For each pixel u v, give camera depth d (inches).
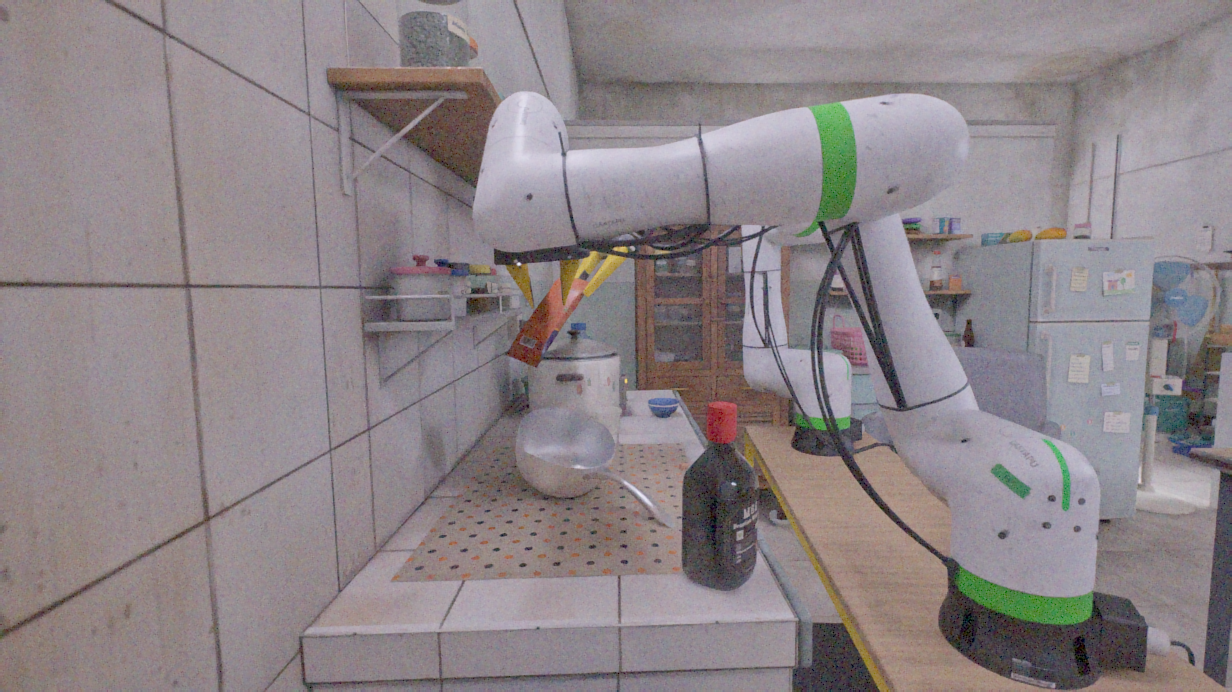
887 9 160.27
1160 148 186.51
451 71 26.06
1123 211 200.44
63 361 13.45
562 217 22.71
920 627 25.98
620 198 22.48
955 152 21.12
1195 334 176.08
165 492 16.42
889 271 28.89
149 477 15.87
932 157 21.06
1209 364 170.30
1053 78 215.30
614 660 23.57
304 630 23.29
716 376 103.19
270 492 21.34
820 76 210.51
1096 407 99.33
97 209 14.40
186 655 17.12
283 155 22.49
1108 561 90.75
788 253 101.23
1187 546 95.62
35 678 12.71
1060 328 97.78
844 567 31.62
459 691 23.86
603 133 116.71
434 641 23.22
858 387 103.34
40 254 12.95
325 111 25.83
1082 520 21.70
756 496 26.30
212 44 18.61
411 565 28.62
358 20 29.28
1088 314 97.73
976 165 120.03
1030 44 184.67
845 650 54.71
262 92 21.21
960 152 21.25
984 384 89.85
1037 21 168.62
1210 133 170.78
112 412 14.73
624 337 120.74
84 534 13.92
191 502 17.41
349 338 27.81
